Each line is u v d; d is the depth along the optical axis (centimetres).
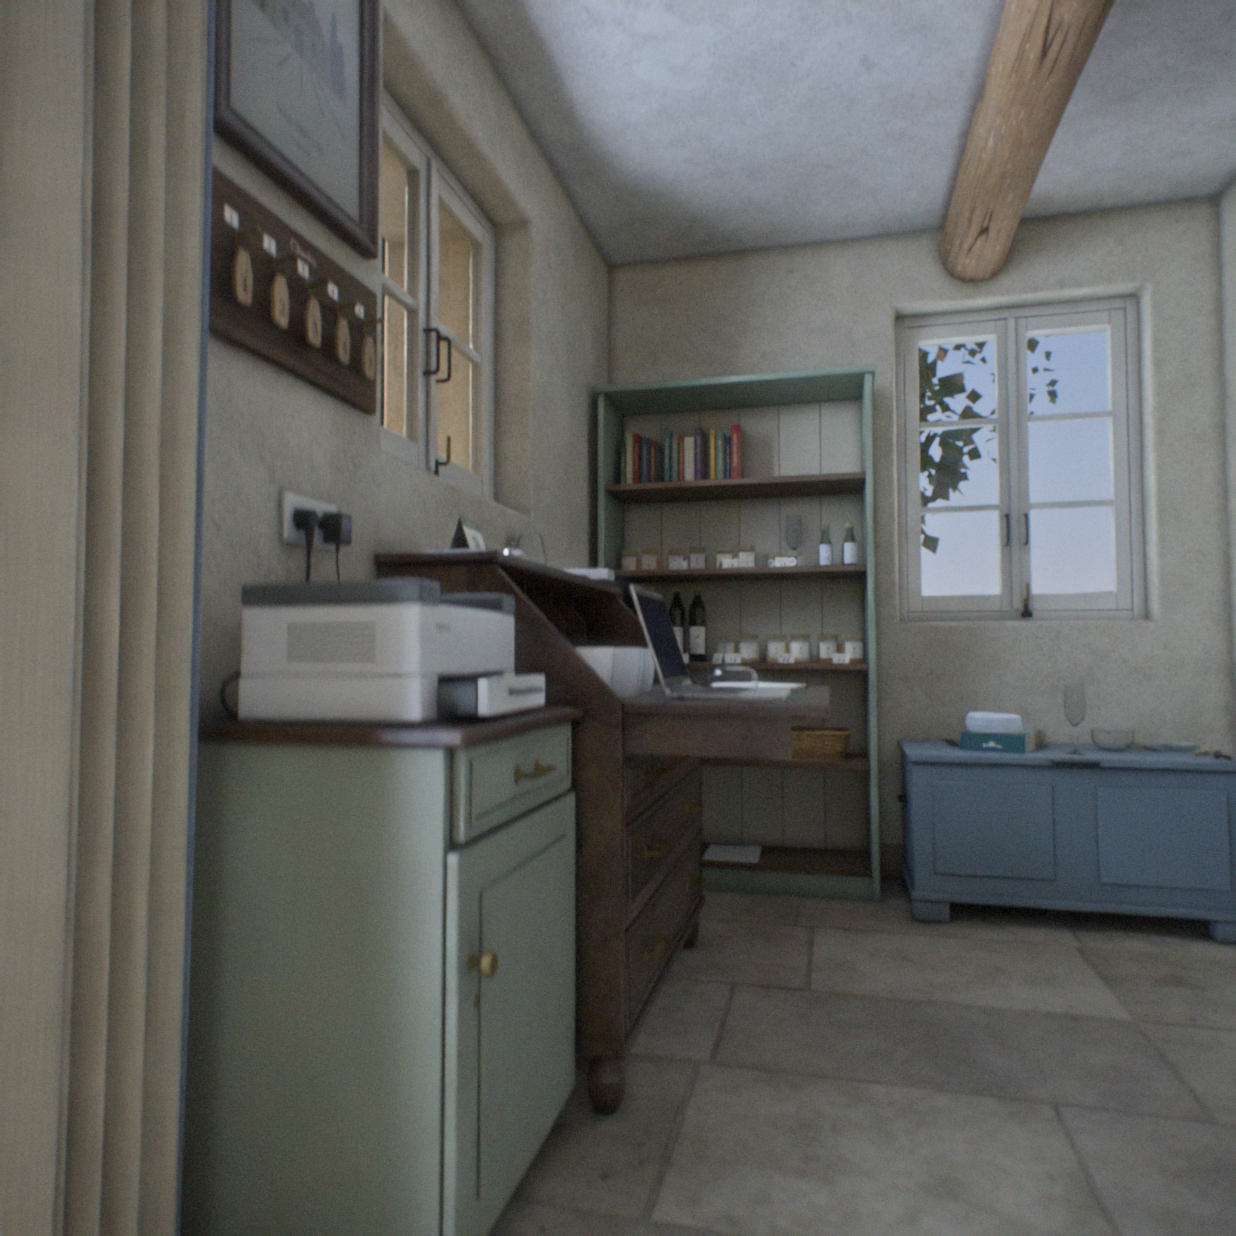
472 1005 112.9
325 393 157.2
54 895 86.1
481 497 227.2
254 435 137.7
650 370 356.2
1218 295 308.7
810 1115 159.4
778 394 327.5
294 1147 112.6
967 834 271.6
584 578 224.5
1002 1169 143.3
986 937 258.8
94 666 94.1
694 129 268.5
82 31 91.2
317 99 154.2
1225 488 305.4
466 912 111.4
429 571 170.6
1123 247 316.5
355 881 112.2
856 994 216.0
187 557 105.6
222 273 128.5
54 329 88.1
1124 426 324.7
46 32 89.1
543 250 279.2
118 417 95.3
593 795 160.8
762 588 340.2
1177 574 307.7
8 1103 82.8
